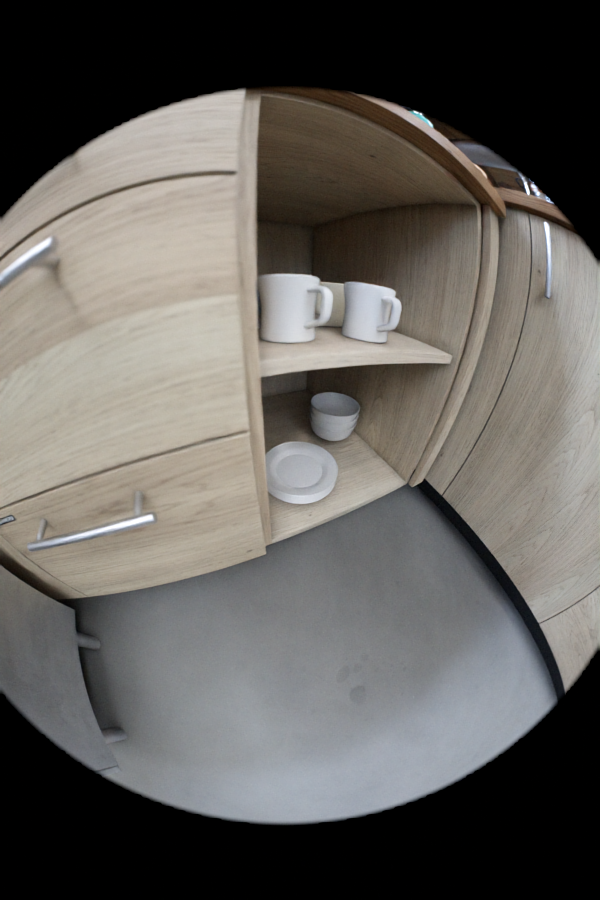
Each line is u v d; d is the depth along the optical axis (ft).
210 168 0.181
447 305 0.953
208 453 0.719
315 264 1.953
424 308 1.121
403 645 1.093
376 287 0.795
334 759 0.423
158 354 0.463
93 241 0.200
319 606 1.404
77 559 0.738
